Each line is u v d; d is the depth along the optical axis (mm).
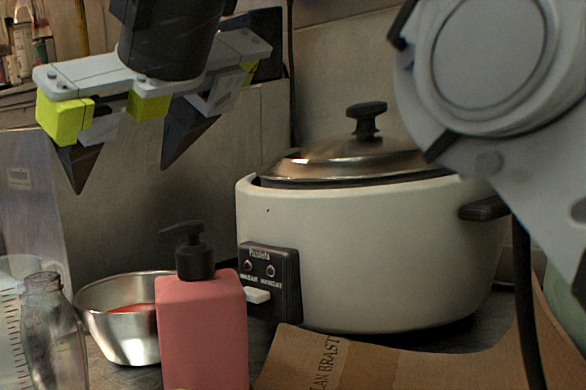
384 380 574
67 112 324
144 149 848
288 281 633
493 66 170
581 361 415
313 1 908
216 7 316
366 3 834
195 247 523
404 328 619
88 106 328
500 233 603
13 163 923
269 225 646
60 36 1635
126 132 828
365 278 601
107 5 1392
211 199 923
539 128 186
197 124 410
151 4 311
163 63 333
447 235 573
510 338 544
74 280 866
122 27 341
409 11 186
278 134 938
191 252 526
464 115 180
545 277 477
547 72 160
